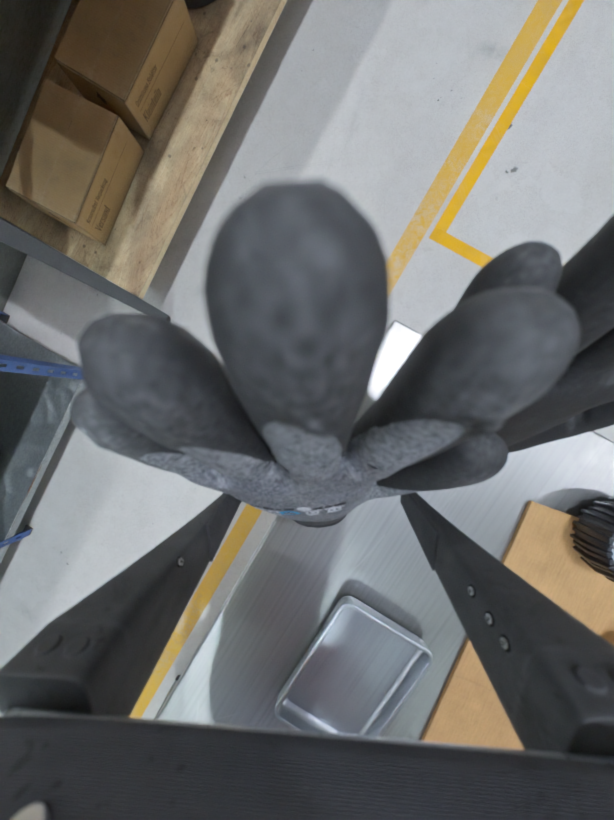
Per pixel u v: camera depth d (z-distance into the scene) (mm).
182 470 93
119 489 1296
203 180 1162
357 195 1115
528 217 1068
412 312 1129
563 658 58
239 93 939
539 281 60
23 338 1153
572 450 274
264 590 312
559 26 1015
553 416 118
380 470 85
